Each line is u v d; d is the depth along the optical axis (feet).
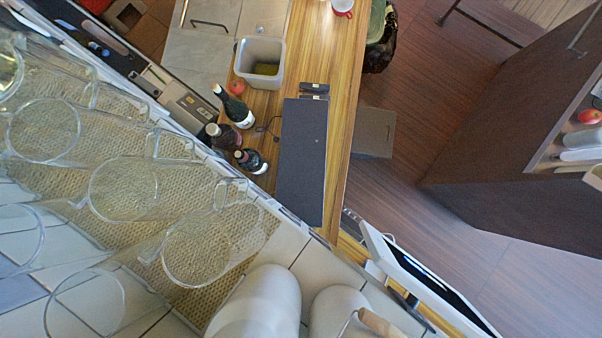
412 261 1.966
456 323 1.333
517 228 4.396
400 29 6.754
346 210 6.086
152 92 3.447
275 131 3.012
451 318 1.336
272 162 2.959
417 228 6.014
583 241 3.424
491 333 1.539
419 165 6.229
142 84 3.464
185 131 2.029
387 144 4.888
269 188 2.916
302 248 1.606
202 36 3.623
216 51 3.588
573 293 5.805
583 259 5.905
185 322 1.549
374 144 4.890
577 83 3.483
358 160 6.257
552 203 3.097
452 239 5.974
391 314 1.547
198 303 1.554
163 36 6.769
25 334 1.036
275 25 3.203
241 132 3.013
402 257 1.827
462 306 1.683
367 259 2.773
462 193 4.618
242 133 3.011
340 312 1.214
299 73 3.115
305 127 2.678
